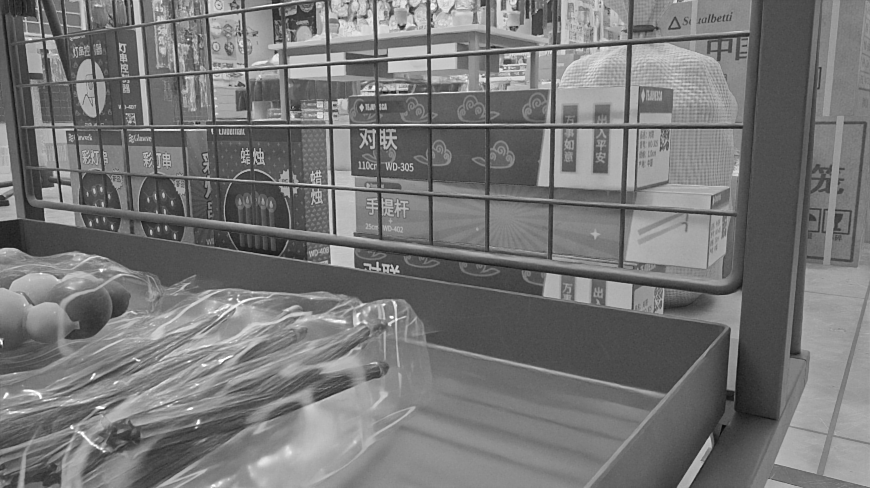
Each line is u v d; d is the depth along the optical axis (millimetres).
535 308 464
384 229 593
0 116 4312
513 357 480
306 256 676
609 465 236
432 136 548
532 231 515
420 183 565
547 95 483
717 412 379
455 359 492
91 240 776
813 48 363
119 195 825
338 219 2104
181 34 6577
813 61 368
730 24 1449
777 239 379
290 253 687
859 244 1364
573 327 450
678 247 457
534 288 514
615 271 439
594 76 1052
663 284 422
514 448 358
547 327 461
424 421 391
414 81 7401
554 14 440
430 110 507
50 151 4530
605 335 438
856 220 1361
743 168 386
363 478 330
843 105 1343
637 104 446
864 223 1488
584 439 368
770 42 366
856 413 700
